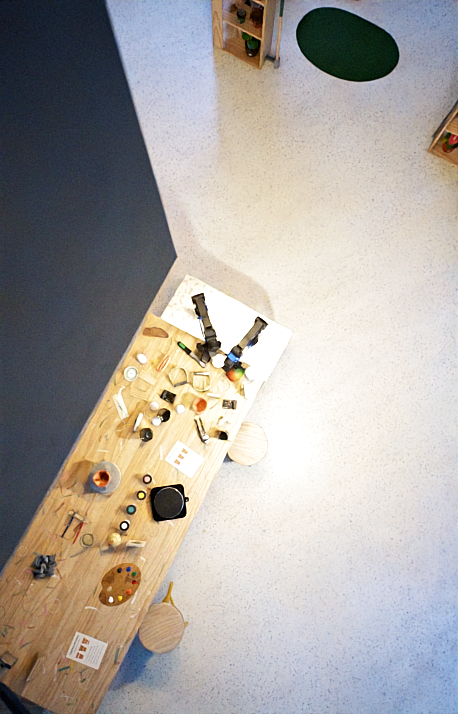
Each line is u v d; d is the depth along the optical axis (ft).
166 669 14.369
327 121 16.325
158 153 16.124
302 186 16.069
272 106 16.358
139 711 14.245
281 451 15.097
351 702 14.348
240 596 14.610
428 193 16.094
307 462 15.070
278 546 14.782
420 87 16.490
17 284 1.372
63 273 1.587
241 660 14.421
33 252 1.370
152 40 16.545
